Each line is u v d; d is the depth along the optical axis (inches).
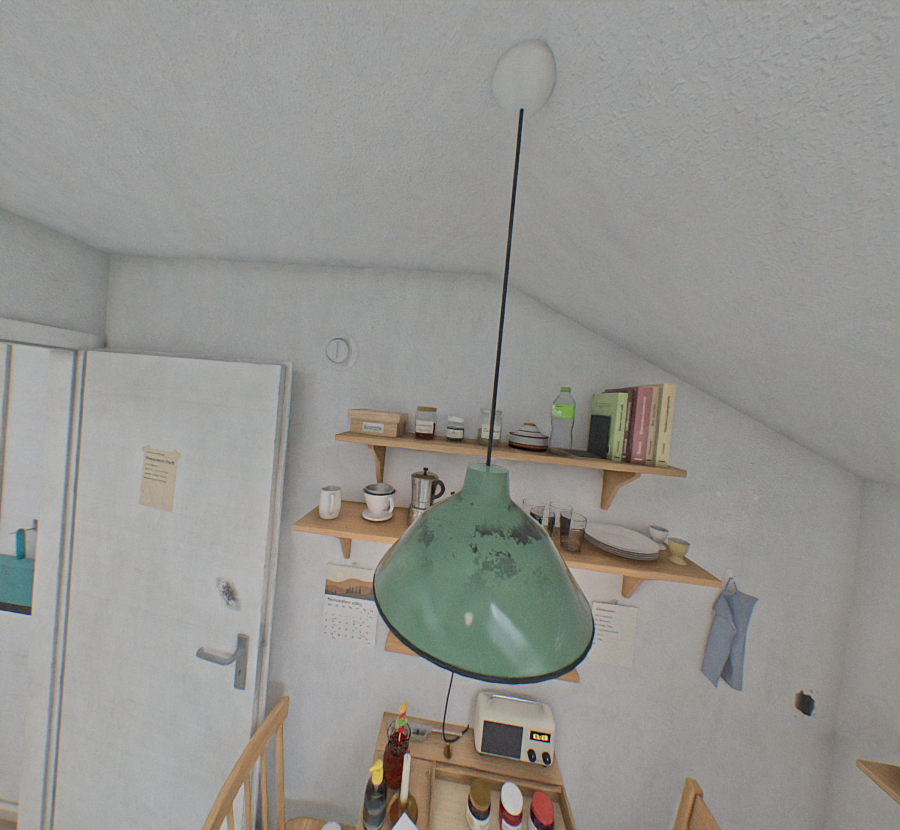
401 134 20.48
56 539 43.86
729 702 39.18
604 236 23.88
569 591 13.83
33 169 27.73
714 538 39.16
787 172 14.21
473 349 41.64
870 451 31.23
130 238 40.27
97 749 42.66
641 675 40.11
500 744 38.09
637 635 40.10
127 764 41.61
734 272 20.59
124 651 41.72
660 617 39.83
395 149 21.78
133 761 41.40
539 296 39.16
